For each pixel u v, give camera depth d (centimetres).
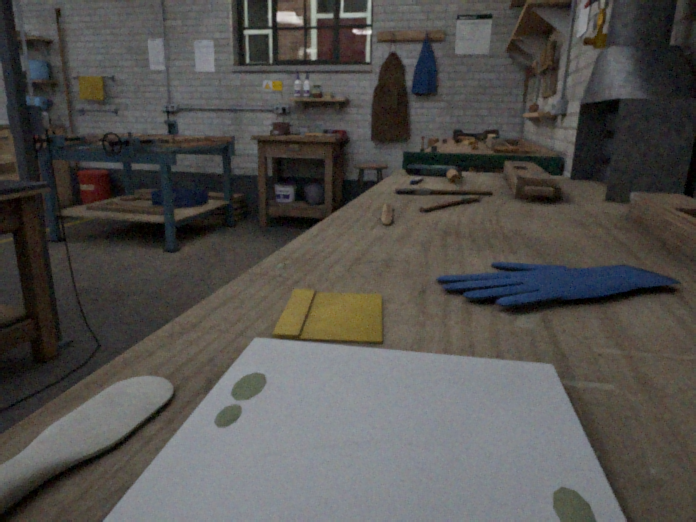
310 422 25.7
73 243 414.7
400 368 31.4
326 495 20.7
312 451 23.5
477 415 26.5
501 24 435.5
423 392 28.7
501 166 196.3
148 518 19.4
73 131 563.2
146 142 399.1
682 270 55.4
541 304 44.4
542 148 285.8
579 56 226.5
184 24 501.6
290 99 479.7
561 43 278.8
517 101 448.4
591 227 77.1
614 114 127.0
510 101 449.8
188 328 38.2
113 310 275.5
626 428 26.7
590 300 45.6
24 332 207.0
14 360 218.3
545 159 191.9
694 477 23.1
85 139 424.0
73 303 284.6
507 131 456.9
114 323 258.5
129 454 23.9
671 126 96.7
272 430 25.0
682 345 36.7
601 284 46.8
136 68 525.7
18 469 21.3
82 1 520.8
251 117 510.1
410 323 39.8
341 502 20.4
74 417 25.9
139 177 558.3
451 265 55.8
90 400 27.7
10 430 25.6
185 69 513.5
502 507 20.3
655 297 46.7
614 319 41.4
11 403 186.1
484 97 453.9
